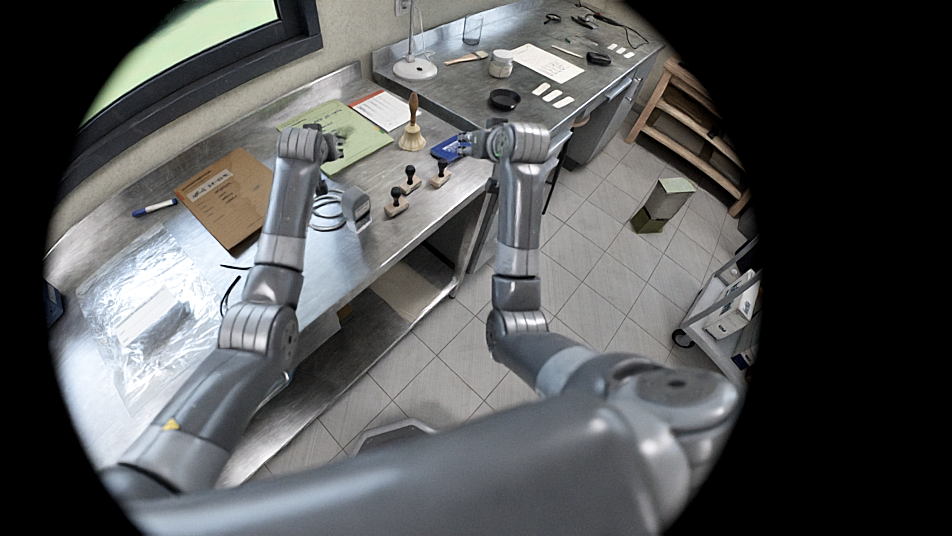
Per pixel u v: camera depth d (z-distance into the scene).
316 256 0.745
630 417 0.177
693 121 1.930
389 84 1.149
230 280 0.714
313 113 1.005
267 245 0.442
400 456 0.136
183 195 0.820
